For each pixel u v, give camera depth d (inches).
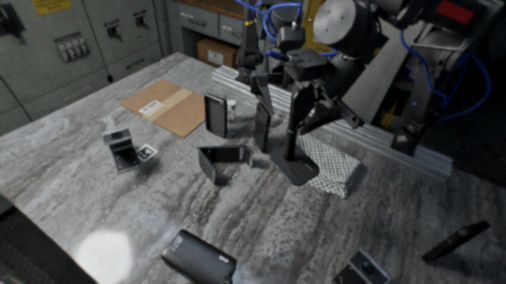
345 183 28.24
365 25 13.08
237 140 33.31
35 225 56.09
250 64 36.95
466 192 30.23
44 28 47.54
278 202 27.32
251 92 21.64
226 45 76.35
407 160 31.64
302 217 26.30
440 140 86.48
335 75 15.81
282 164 20.51
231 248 23.54
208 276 20.85
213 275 20.92
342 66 15.48
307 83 17.53
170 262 21.46
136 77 41.59
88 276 49.91
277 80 21.09
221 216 25.69
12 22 42.35
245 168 30.19
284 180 29.41
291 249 23.90
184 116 35.54
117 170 28.20
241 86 39.69
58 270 50.33
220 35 65.25
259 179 29.24
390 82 68.44
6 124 48.49
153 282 21.11
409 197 29.07
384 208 27.80
